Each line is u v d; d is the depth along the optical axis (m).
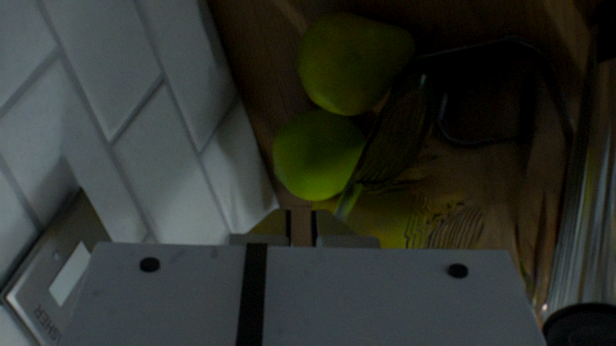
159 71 0.533
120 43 0.491
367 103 0.520
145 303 0.214
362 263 0.235
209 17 0.586
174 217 0.562
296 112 0.633
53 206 0.446
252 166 0.664
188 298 0.217
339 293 0.222
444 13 0.521
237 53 0.611
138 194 0.522
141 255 0.235
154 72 0.527
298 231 0.737
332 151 0.577
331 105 0.523
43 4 0.426
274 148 0.597
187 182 0.575
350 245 0.255
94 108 0.475
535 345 0.202
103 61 0.477
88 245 0.460
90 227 0.461
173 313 0.211
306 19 0.565
